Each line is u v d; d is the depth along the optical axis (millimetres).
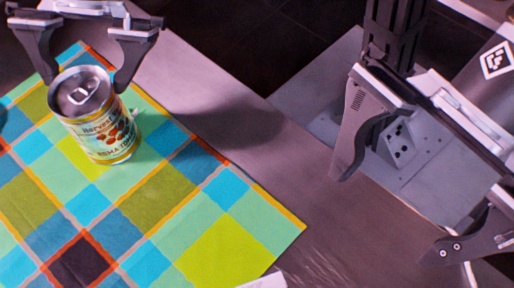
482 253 318
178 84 697
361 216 578
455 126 332
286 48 1754
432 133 985
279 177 612
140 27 545
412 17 683
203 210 597
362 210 581
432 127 992
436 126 992
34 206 621
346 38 1137
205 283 554
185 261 568
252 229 580
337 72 1092
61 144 662
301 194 598
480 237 318
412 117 998
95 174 635
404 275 540
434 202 925
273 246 568
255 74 1709
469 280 527
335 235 569
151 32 545
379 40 733
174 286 555
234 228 583
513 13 1480
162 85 699
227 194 605
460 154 968
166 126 659
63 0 525
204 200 603
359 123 355
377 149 957
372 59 352
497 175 940
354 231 570
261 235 575
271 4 1865
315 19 1809
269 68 1717
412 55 780
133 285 560
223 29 1824
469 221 1245
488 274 533
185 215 595
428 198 930
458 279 533
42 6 550
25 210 619
